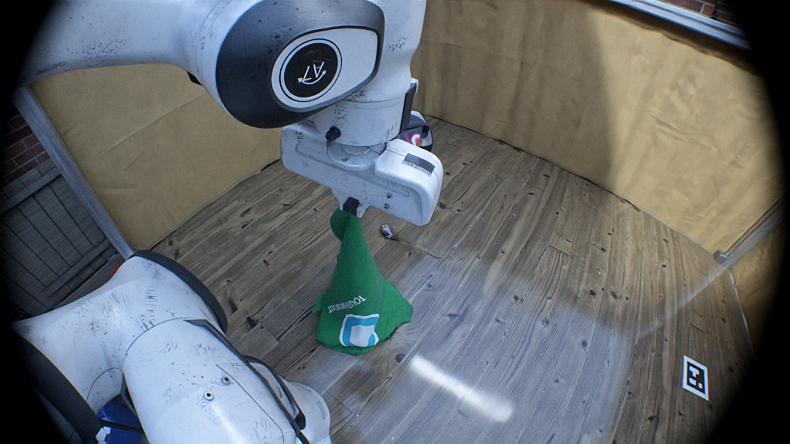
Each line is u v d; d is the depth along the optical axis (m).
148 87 0.496
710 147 0.480
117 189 0.521
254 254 0.679
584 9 0.570
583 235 0.704
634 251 0.642
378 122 0.231
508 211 0.784
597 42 0.608
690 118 0.495
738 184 0.441
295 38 0.111
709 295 0.471
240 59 0.108
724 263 0.529
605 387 0.384
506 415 0.389
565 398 0.390
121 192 0.535
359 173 0.307
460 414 0.402
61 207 0.905
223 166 0.822
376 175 0.298
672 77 0.484
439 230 0.736
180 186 0.709
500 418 0.386
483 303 0.575
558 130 0.895
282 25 0.106
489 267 0.645
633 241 0.671
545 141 0.954
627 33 0.519
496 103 1.001
